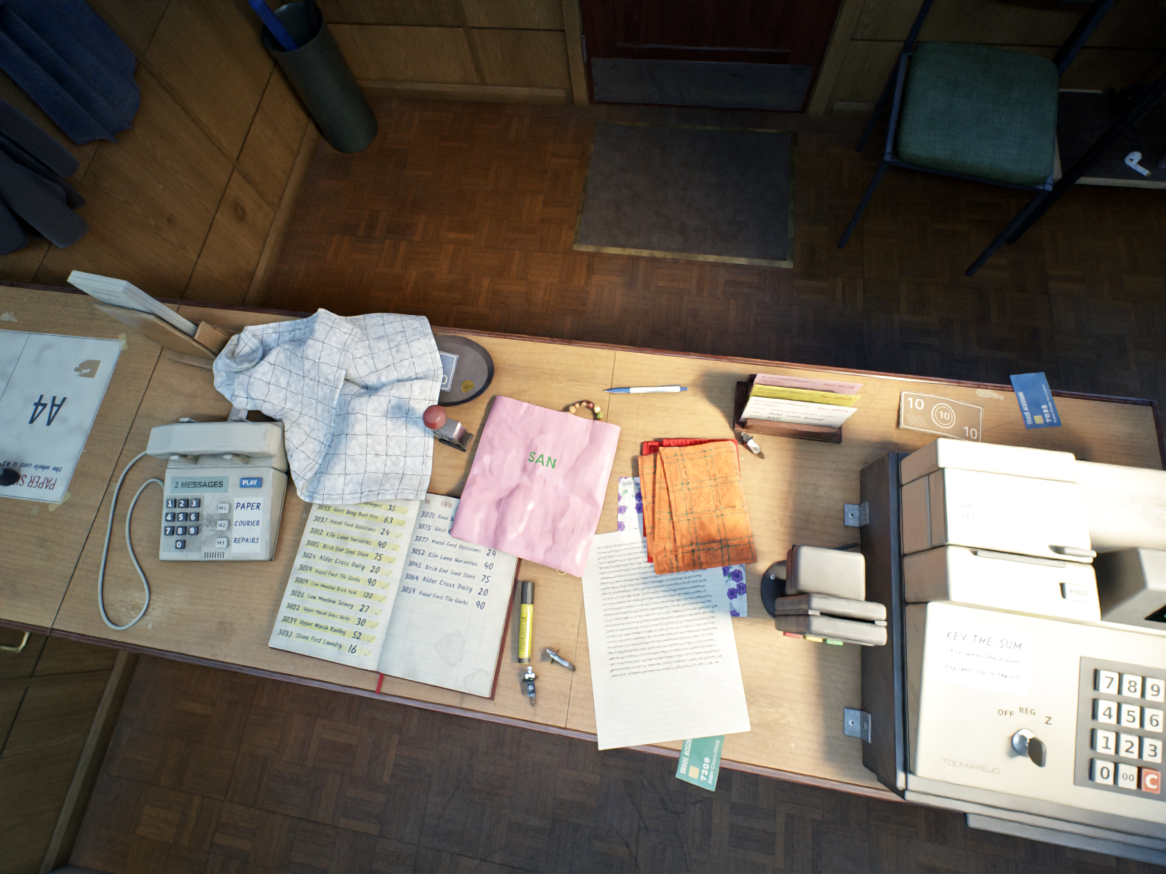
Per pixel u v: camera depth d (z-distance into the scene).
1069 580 0.588
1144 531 0.624
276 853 1.596
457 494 0.901
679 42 2.047
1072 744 0.609
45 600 0.905
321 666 0.837
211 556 0.880
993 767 0.616
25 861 1.531
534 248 2.150
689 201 2.150
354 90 2.194
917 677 0.643
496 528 0.856
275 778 1.656
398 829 1.588
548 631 0.825
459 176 2.288
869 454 0.865
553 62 2.190
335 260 2.212
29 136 1.221
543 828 1.559
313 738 1.681
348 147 2.336
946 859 1.461
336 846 1.589
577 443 0.894
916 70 1.689
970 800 0.632
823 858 1.484
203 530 0.886
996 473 0.638
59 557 0.926
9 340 1.070
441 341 0.976
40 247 1.412
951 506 0.621
